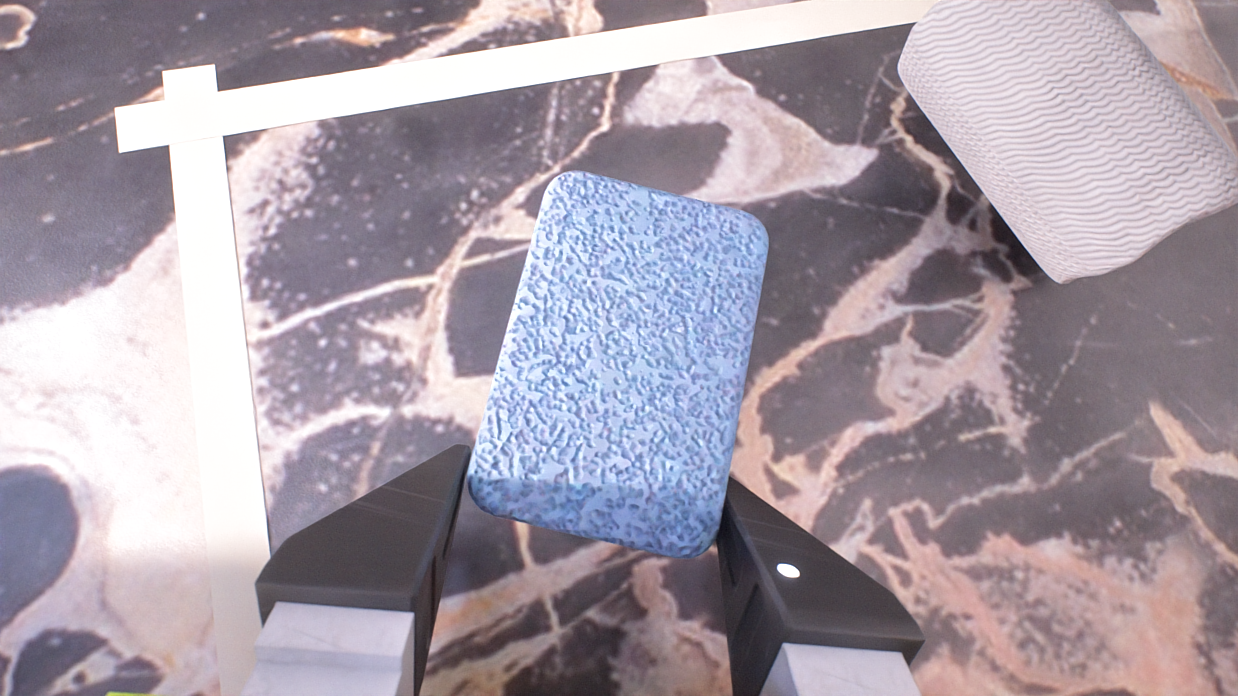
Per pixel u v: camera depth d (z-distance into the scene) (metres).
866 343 0.192
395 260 0.186
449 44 0.204
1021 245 0.205
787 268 0.196
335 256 0.184
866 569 0.177
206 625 0.160
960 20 0.168
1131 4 0.232
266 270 0.182
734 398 0.154
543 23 0.208
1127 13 0.230
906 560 0.179
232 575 0.163
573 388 0.151
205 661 0.158
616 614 0.169
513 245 0.190
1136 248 0.157
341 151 0.192
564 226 0.160
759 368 0.188
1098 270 0.164
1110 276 0.205
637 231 0.162
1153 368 0.199
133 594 0.160
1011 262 0.203
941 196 0.206
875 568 0.177
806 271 0.196
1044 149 0.162
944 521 0.182
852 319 0.194
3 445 0.165
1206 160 0.152
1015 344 0.197
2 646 0.155
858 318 0.194
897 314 0.195
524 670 0.164
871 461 0.184
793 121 0.208
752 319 0.159
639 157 0.200
